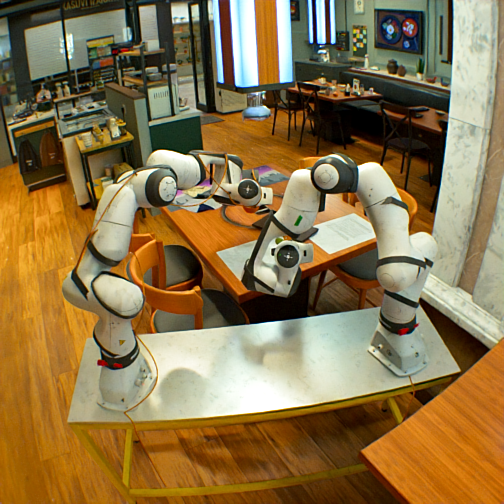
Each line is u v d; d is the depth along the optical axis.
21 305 2.625
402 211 1.041
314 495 1.443
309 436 1.713
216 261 1.673
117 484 1.282
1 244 3.446
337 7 6.496
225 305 1.866
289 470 1.563
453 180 1.343
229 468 1.587
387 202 1.026
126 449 1.533
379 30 5.810
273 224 1.200
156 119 3.326
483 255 1.343
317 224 1.897
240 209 2.073
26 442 1.644
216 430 1.771
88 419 1.050
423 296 1.591
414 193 3.887
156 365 1.158
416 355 1.140
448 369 1.137
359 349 1.259
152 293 1.464
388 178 1.048
